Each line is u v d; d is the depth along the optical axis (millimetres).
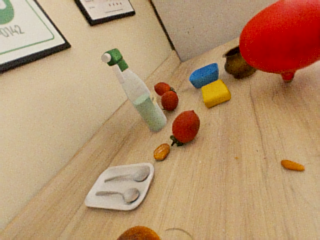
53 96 392
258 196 189
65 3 473
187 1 847
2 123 307
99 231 269
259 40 255
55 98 395
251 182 206
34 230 281
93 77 501
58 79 411
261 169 213
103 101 514
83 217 318
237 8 791
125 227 249
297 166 187
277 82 347
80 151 378
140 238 191
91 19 524
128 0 726
